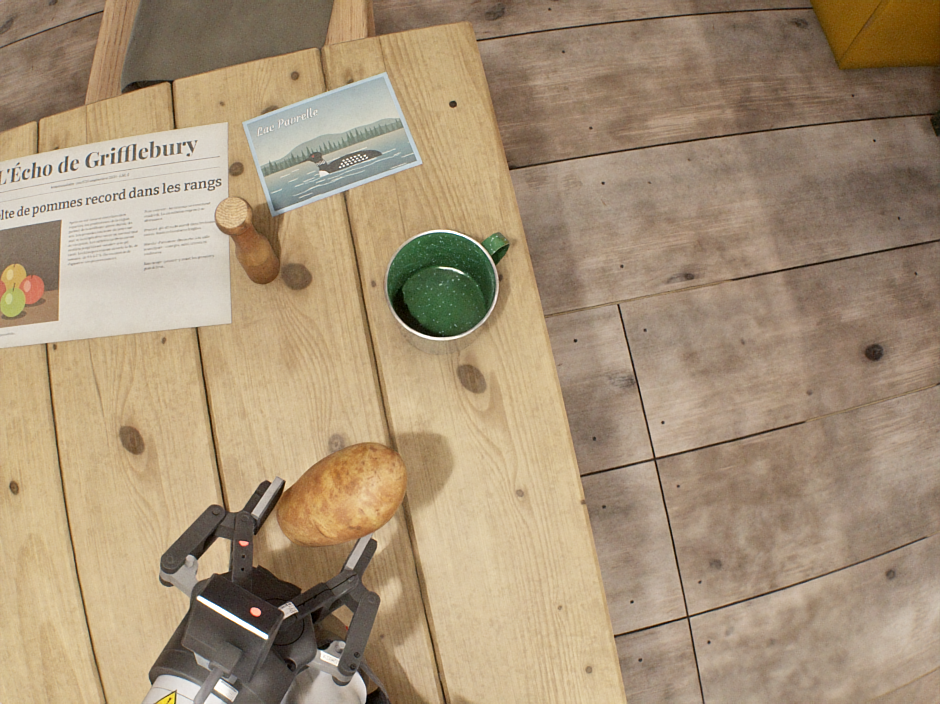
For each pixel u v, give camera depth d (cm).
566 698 74.7
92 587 75.7
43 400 79.2
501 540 77.6
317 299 81.8
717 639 150.8
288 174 84.2
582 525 78.0
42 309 81.0
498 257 80.1
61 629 74.7
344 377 80.3
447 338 73.1
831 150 171.5
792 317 163.6
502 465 79.0
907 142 172.8
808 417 159.6
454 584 76.7
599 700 74.7
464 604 76.4
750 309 163.7
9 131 85.1
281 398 79.8
